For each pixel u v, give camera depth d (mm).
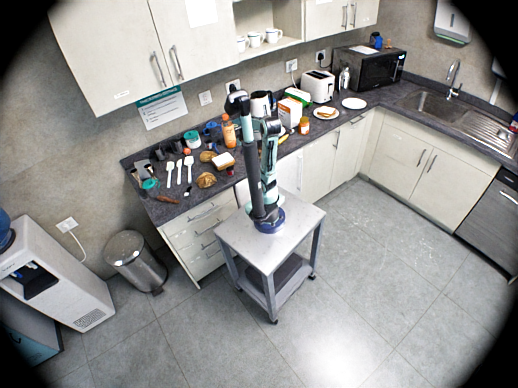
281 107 1677
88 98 998
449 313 1564
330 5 1436
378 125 2028
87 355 1626
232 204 1585
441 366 1348
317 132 1657
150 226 2030
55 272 1311
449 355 1381
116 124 1425
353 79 1972
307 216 1293
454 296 1637
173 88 1502
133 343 1676
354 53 1889
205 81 1606
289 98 1700
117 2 851
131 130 1501
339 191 2476
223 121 1850
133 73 1052
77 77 926
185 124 1701
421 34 1808
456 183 1690
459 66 1631
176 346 1645
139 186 1453
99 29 873
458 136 1488
